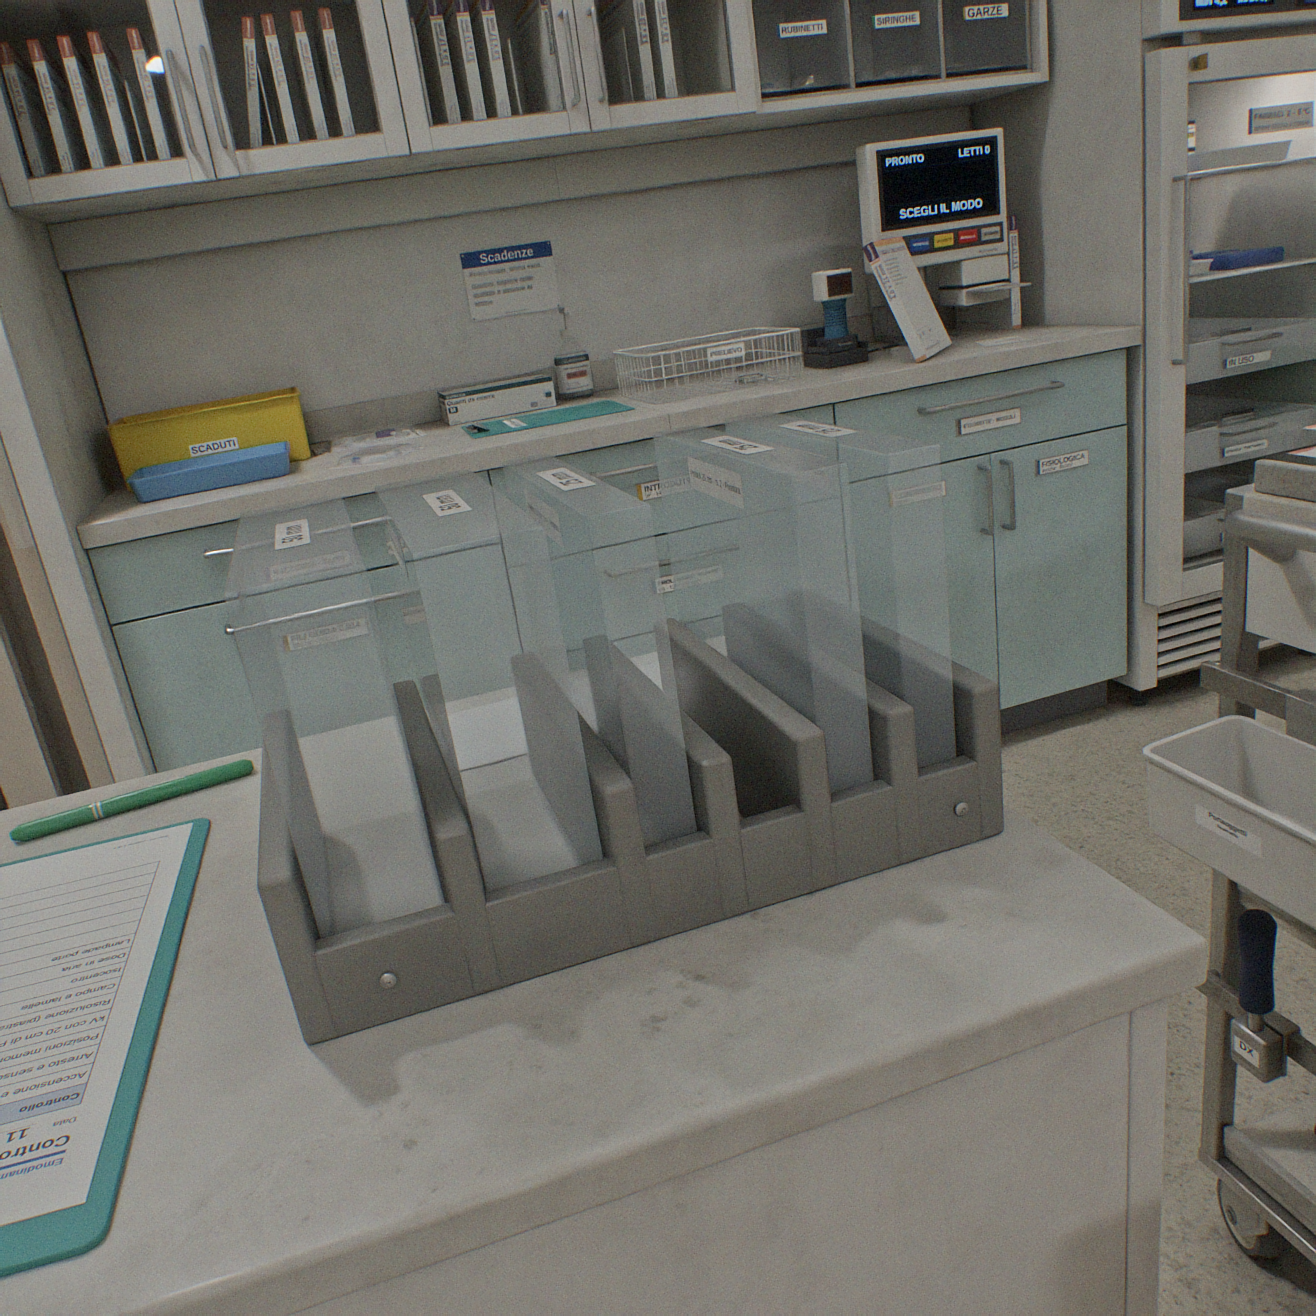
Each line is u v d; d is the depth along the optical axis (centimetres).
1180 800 94.8
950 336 258.9
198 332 235.8
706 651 57.3
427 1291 36.4
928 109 263.8
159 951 51.0
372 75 198.5
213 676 198.4
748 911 47.7
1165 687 276.1
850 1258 41.9
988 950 42.8
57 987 49.1
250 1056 43.1
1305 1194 110.8
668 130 228.4
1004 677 250.8
